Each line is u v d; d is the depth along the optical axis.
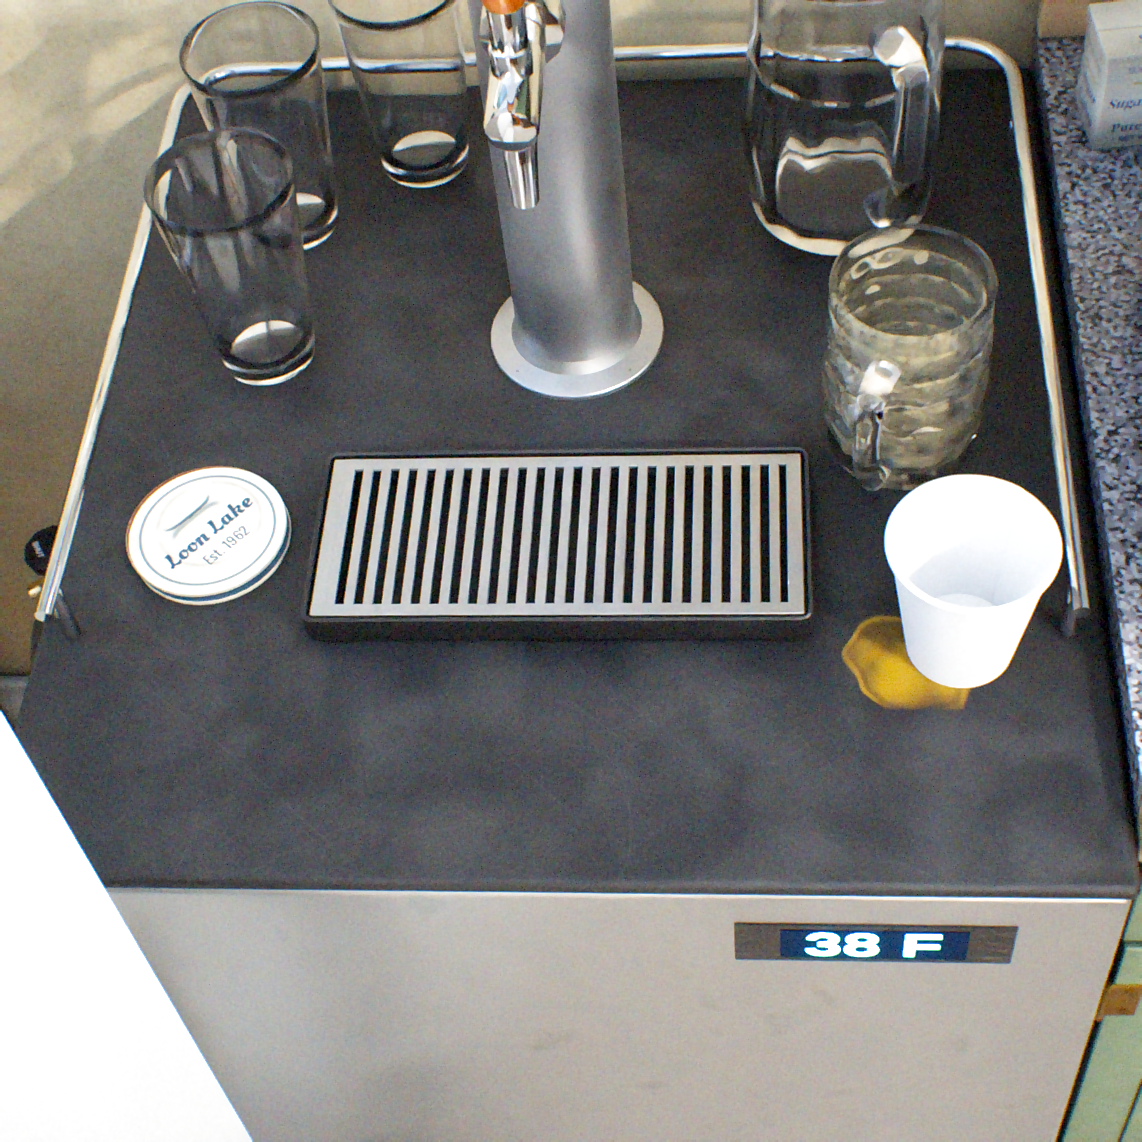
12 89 1.461
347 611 1.102
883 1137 1.271
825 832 1.013
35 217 1.566
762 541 1.127
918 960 1.058
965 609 0.975
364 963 1.106
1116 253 1.216
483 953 1.086
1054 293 1.227
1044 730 1.038
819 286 1.249
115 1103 0.755
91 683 1.114
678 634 1.088
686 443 1.181
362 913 1.055
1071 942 1.032
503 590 1.101
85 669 1.120
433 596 1.125
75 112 1.475
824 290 1.247
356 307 1.276
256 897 1.047
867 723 1.051
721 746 1.050
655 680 1.080
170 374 1.255
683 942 1.060
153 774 1.073
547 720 1.070
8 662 2.100
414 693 1.089
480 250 1.298
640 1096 1.240
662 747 1.053
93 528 1.183
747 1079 1.207
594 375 1.211
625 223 1.154
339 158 1.367
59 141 1.500
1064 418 1.103
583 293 1.162
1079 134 1.283
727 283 1.259
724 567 1.118
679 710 1.066
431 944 1.081
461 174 1.345
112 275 1.614
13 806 0.658
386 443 1.203
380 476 1.182
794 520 1.112
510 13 0.892
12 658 2.093
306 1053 1.216
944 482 1.026
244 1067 1.241
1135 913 1.125
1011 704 1.049
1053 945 1.036
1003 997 1.091
